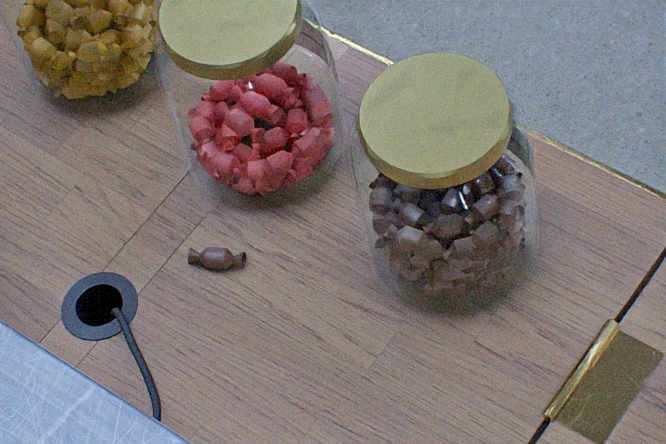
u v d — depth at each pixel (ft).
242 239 3.728
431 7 7.976
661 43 7.669
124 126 3.952
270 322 3.599
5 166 3.934
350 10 8.035
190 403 3.516
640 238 3.589
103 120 3.971
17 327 3.680
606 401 3.383
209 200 3.799
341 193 3.760
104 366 3.595
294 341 3.565
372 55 3.973
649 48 7.663
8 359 3.261
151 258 3.733
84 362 3.607
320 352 3.541
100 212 3.823
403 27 7.931
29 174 3.911
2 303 3.721
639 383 3.395
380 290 3.606
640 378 3.401
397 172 3.169
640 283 3.534
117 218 3.807
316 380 3.505
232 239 3.732
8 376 3.240
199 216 3.779
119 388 3.559
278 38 3.386
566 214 3.648
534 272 3.578
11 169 3.927
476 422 3.401
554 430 3.368
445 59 3.298
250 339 3.582
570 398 3.398
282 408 3.480
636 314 3.488
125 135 3.937
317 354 3.539
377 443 3.405
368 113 3.250
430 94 3.255
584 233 3.615
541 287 3.555
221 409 3.498
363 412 3.449
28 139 3.970
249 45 3.386
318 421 3.451
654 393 3.383
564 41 7.753
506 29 7.839
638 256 3.565
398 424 3.423
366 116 3.246
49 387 3.214
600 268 3.561
